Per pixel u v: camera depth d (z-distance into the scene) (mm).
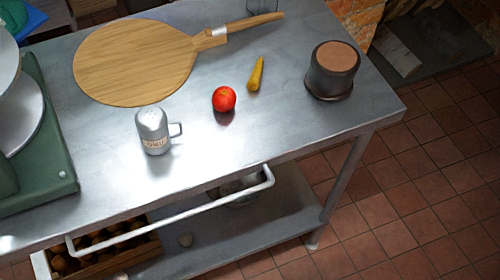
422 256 1888
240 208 1724
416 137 2144
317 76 1050
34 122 1006
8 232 976
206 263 1633
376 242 1921
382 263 1880
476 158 2084
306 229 1678
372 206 1994
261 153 1044
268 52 1177
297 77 1138
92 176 1030
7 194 932
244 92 1122
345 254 1901
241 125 1079
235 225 1694
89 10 2540
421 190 2021
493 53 2321
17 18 1321
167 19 1239
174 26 1227
